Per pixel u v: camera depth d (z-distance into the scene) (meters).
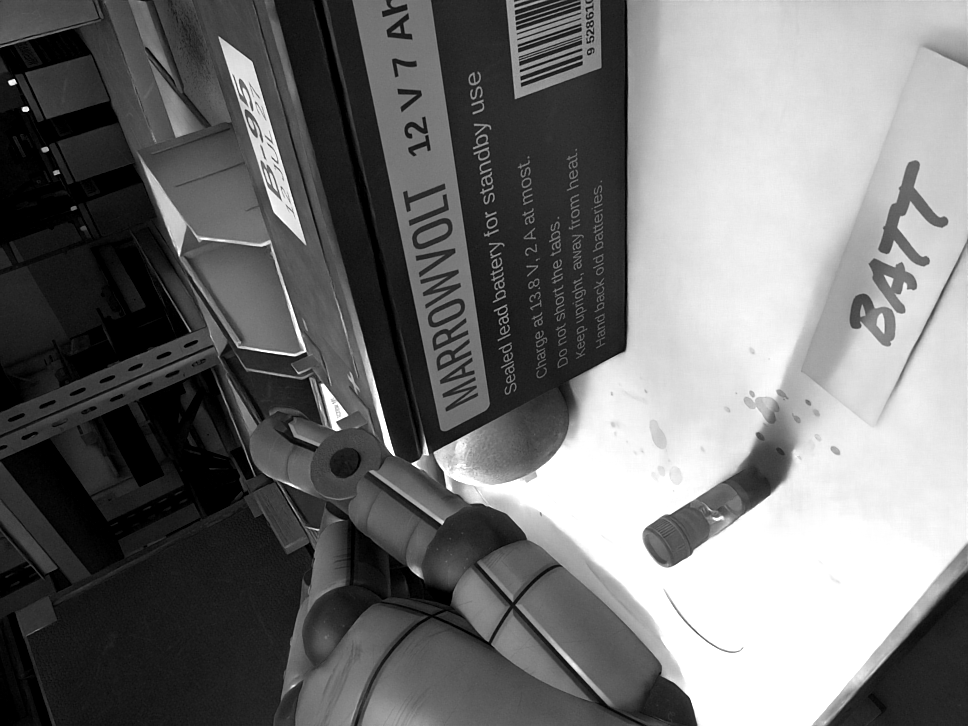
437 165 0.212
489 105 0.212
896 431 0.205
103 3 0.816
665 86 0.221
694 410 0.278
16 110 4.538
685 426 0.287
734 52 0.196
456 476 0.339
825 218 0.195
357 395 0.258
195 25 0.624
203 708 0.853
